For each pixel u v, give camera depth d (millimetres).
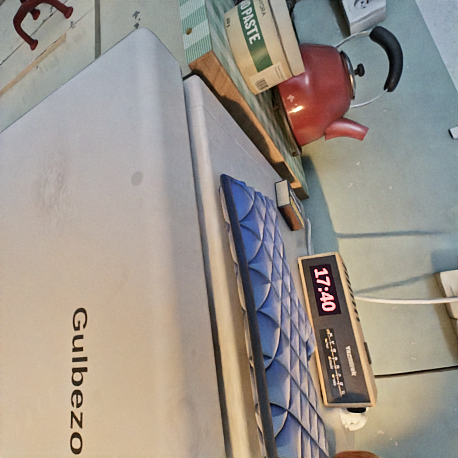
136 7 350
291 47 297
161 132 180
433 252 542
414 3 647
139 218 162
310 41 762
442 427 489
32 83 474
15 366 193
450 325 509
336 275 404
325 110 481
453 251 527
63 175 210
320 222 658
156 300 146
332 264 411
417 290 543
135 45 197
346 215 632
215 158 240
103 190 183
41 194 220
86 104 213
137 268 155
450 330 508
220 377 186
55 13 464
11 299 212
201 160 230
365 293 585
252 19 294
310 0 787
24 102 475
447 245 533
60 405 164
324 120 496
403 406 520
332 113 492
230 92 301
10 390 191
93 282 171
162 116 185
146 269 152
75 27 420
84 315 169
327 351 371
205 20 259
